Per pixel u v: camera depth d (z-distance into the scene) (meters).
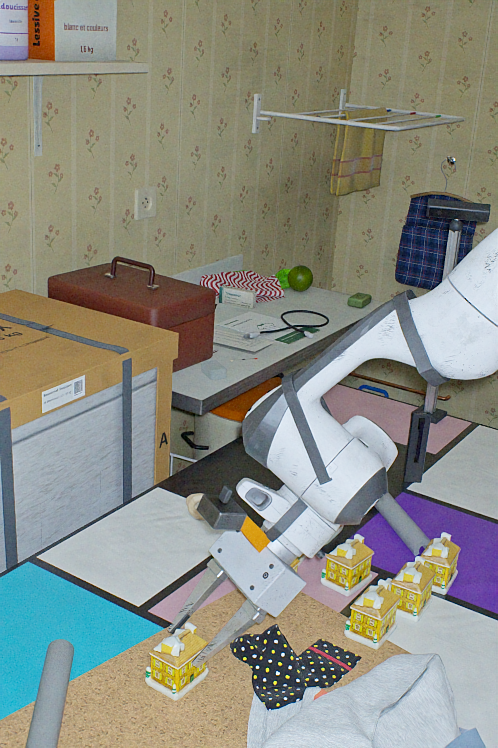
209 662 1.202
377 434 1.130
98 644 1.227
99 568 1.395
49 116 1.969
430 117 2.828
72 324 1.747
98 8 1.814
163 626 1.272
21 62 1.631
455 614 1.340
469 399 3.182
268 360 2.053
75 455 1.583
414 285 3.076
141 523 1.526
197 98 2.398
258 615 1.119
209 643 1.137
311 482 1.047
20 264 2.003
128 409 1.657
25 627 1.251
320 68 2.904
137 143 2.238
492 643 1.281
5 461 1.416
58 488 1.566
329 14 2.870
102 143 2.132
